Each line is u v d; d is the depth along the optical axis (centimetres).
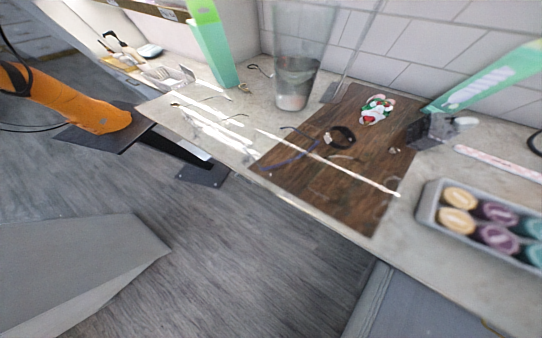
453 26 24.6
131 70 70.6
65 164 122.7
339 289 79.0
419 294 59.4
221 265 84.8
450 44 26.5
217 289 79.0
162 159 125.5
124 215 93.8
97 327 71.3
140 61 60.4
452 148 27.3
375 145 27.5
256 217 99.4
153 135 62.5
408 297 61.5
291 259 86.4
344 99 35.3
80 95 39.5
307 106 34.2
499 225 19.7
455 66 28.6
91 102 41.7
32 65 218.4
